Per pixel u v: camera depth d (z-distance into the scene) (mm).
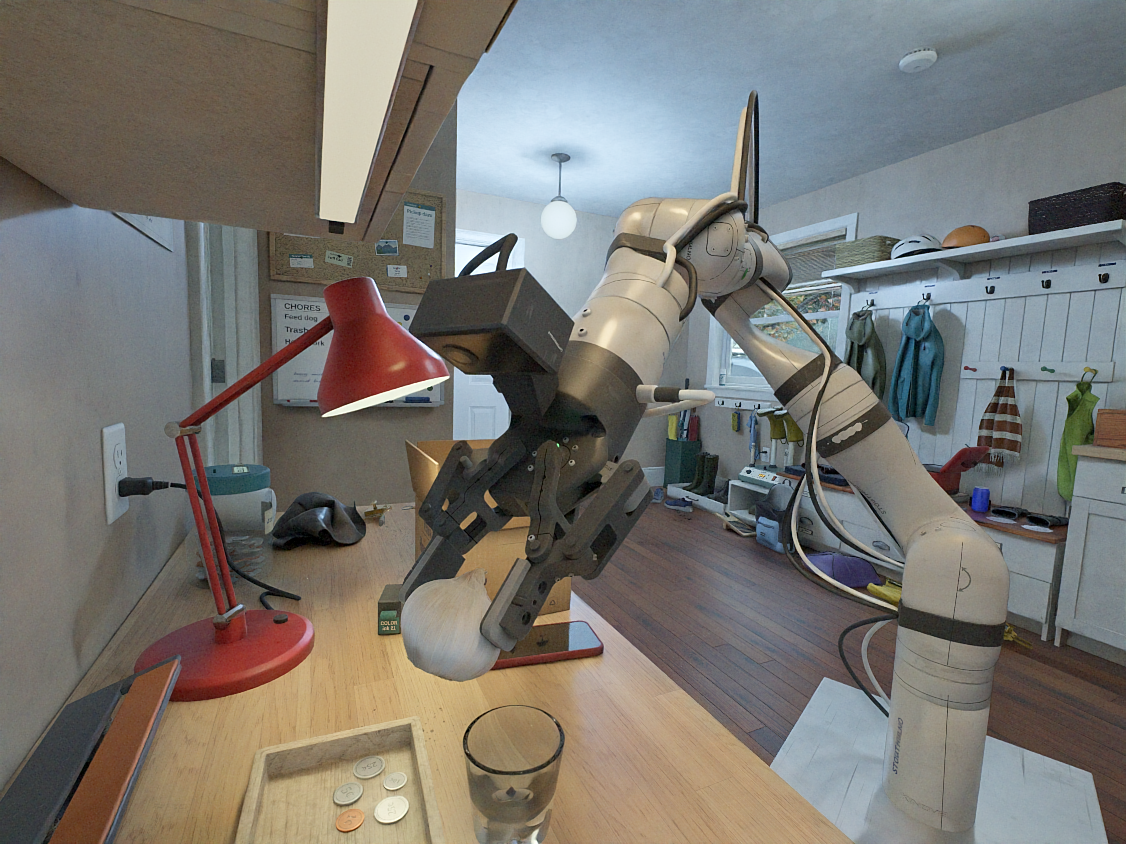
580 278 4606
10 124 359
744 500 4104
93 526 591
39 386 479
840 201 3659
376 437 2526
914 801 597
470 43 251
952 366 3020
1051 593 2282
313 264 2323
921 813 593
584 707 531
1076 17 1950
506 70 2431
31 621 460
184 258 1029
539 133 3070
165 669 444
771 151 3203
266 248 2252
